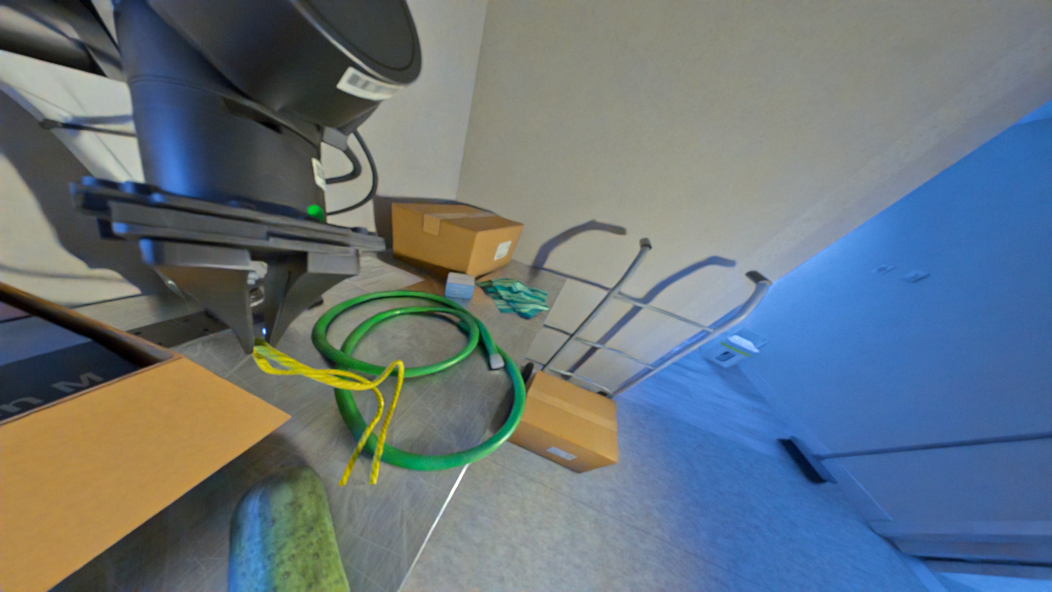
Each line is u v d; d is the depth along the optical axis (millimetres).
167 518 175
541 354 1327
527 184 802
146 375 159
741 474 1145
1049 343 957
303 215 109
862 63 464
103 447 139
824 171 566
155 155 83
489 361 407
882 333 1422
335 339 363
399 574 179
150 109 81
